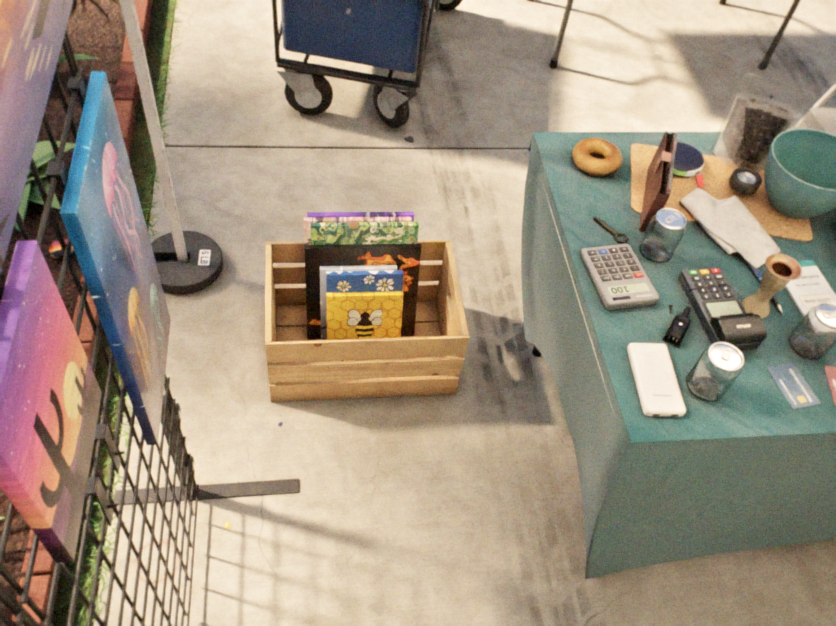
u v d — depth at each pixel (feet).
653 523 5.076
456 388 6.953
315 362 7.059
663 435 4.081
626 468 4.284
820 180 5.288
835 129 5.392
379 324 6.958
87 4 9.955
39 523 2.362
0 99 2.107
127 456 3.795
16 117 2.215
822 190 4.813
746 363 4.434
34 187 7.684
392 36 8.335
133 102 8.832
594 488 4.891
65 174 2.864
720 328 4.376
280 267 7.034
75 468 2.646
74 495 2.627
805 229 5.163
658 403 4.139
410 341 6.305
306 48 8.602
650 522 5.052
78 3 9.947
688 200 5.144
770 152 5.025
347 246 6.643
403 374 6.676
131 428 3.890
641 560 5.780
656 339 4.479
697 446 4.153
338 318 6.855
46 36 2.515
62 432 2.523
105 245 3.154
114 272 3.284
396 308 6.874
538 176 5.493
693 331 4.543
